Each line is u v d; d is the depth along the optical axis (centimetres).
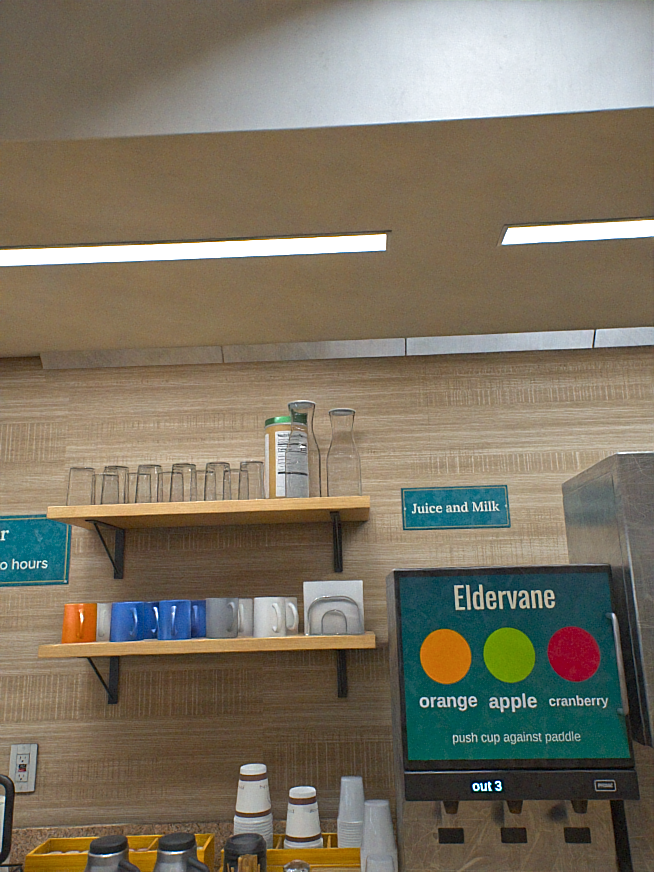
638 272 173.0
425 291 179.5
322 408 210.7
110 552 204.1
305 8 122.3
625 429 205.5
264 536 203.2
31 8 124.4
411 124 117.1
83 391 215.0
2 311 185.1
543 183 134.8
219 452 209.1
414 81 118.4
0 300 178.7
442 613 138.9
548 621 137.8
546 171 131.1
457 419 208.2
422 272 169.2
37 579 203.1
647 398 207.2
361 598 177.5
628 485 143.3
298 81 119.3
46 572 203.4
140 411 212.9
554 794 131.4
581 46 118.4
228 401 212.4
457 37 119.8
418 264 165.1
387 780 188.1
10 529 206.5
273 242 152.6
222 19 122.5
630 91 116.2
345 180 131.8
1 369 217.6
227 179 130.5
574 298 186.6
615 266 169.4
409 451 206.8
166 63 121.1
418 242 155.1
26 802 190.8
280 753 190.6
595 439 205.2
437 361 212.3
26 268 162.4
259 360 214.6
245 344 212.3
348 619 176.3
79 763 192.3
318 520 199.0
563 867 144.5
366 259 162.0
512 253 161.3
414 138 120.6
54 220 142.9
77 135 118.8
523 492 202.8
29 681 197.4
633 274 174.0
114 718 194.3
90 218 142.4
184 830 185.6
